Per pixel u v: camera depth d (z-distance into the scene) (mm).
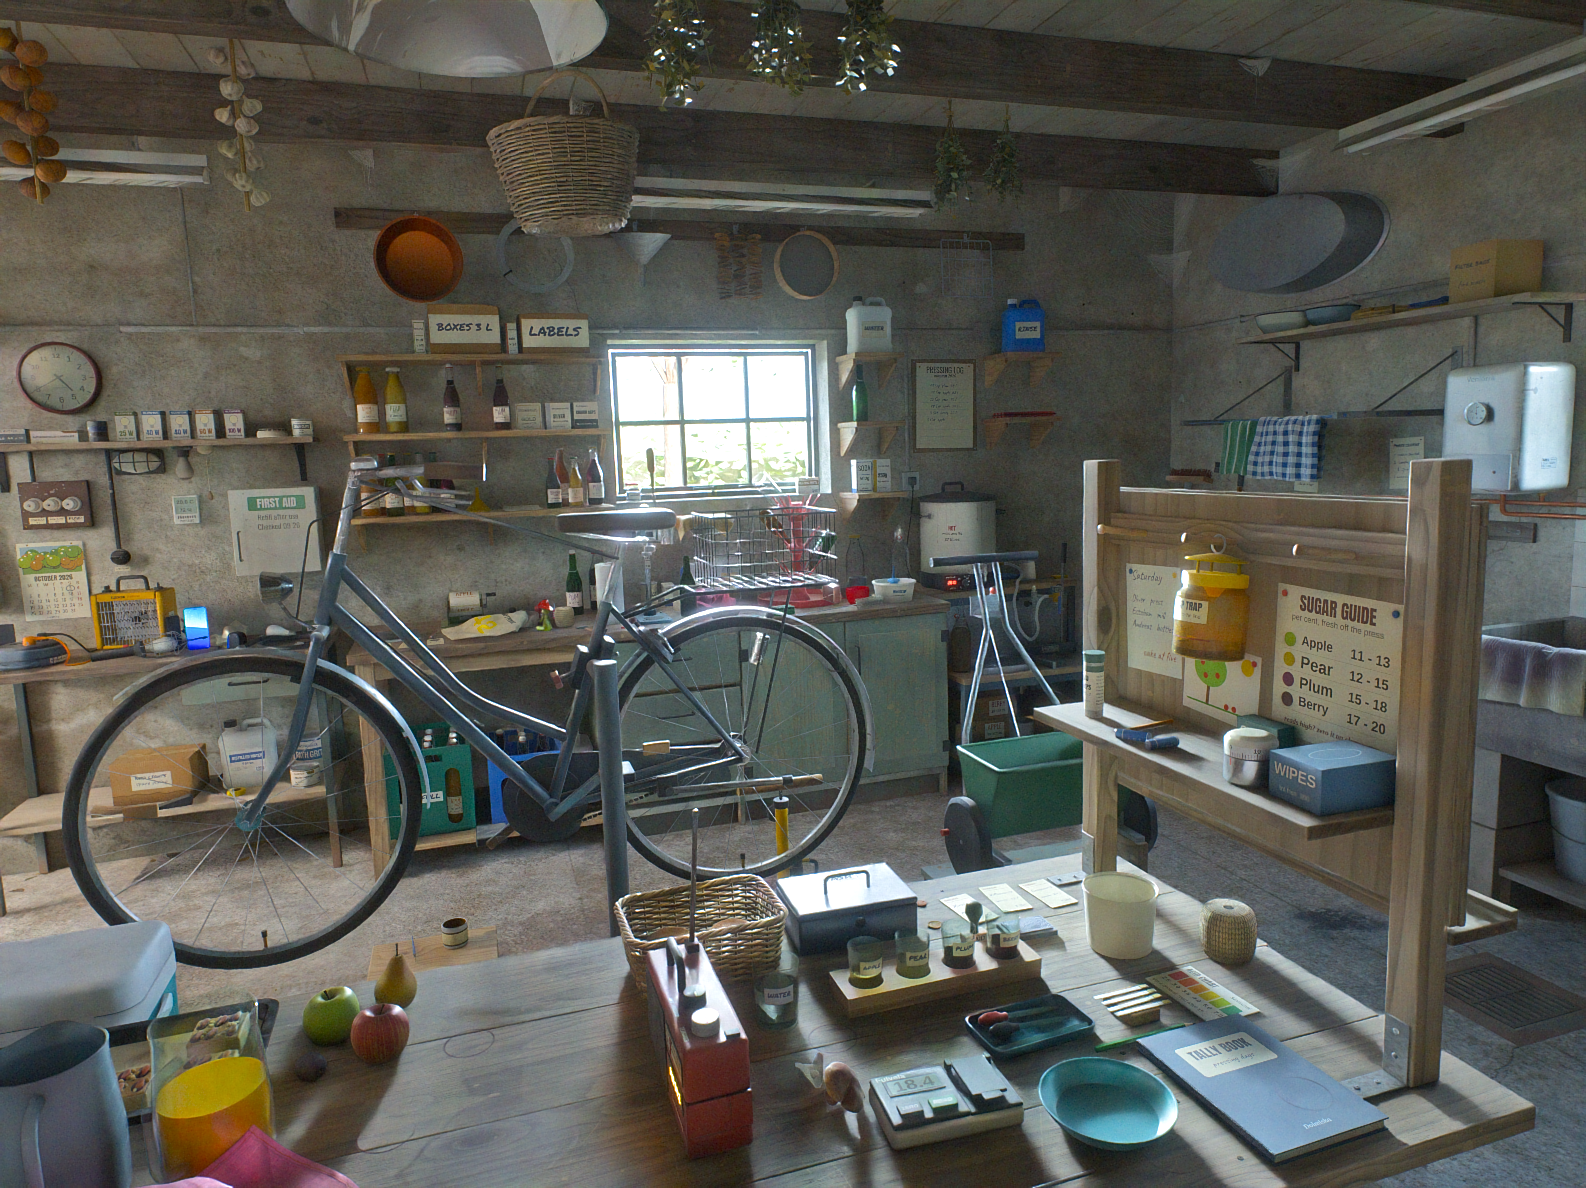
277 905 3463
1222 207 4750
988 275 4789
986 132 3963
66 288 3653
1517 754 2966
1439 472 1045
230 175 2533
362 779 4167
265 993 2885
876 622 4112
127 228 3691
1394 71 3483
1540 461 3270
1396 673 1162
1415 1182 2007
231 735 3775
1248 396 4388
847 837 3891
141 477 3795
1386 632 1170
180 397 3805
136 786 3644
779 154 3717
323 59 3061
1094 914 1450
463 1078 1214
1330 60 3363
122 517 3791
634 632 2312
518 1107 1156
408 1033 1267
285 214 3844
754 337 4469
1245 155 4350
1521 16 2605
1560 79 2704
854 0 2101
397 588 4124
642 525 2248
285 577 2098
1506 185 3475
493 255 4092
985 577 4432
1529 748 2930
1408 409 3897
